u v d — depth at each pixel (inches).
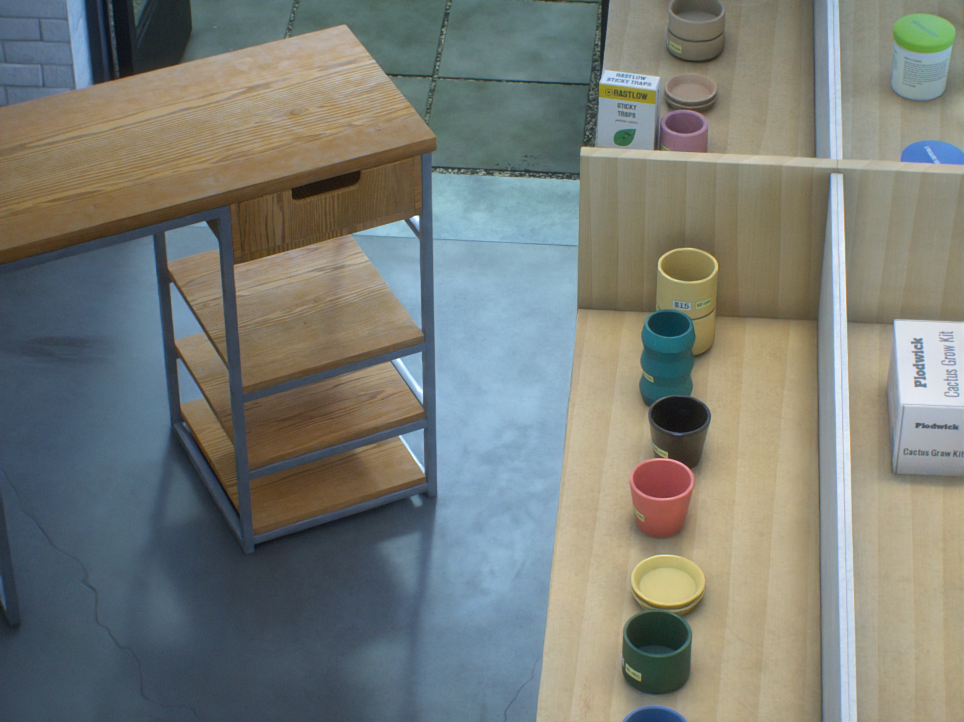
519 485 250.22
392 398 244.11
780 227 160.67
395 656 232.70
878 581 146.41
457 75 305.36
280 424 241.21
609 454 154.69
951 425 150.97
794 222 160.37
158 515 246.93
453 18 315.00
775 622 143.91
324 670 231.37
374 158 223.89
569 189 287.63
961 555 148.04
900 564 147.47
